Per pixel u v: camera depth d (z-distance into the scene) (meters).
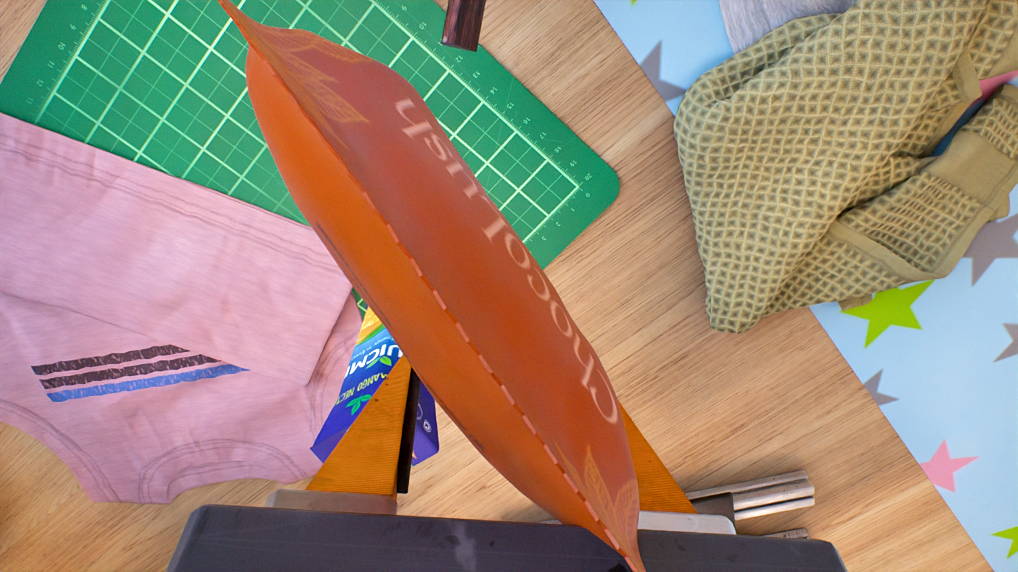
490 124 0.392
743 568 0.084
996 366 0.495
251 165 0.398
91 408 0.477
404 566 0.078
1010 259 0.453
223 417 0.485
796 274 0.431
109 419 0.482
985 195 0.416
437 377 0.090
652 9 0.368
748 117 0.359
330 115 0.072
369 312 0.392
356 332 0.453
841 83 0.347
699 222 0.412
